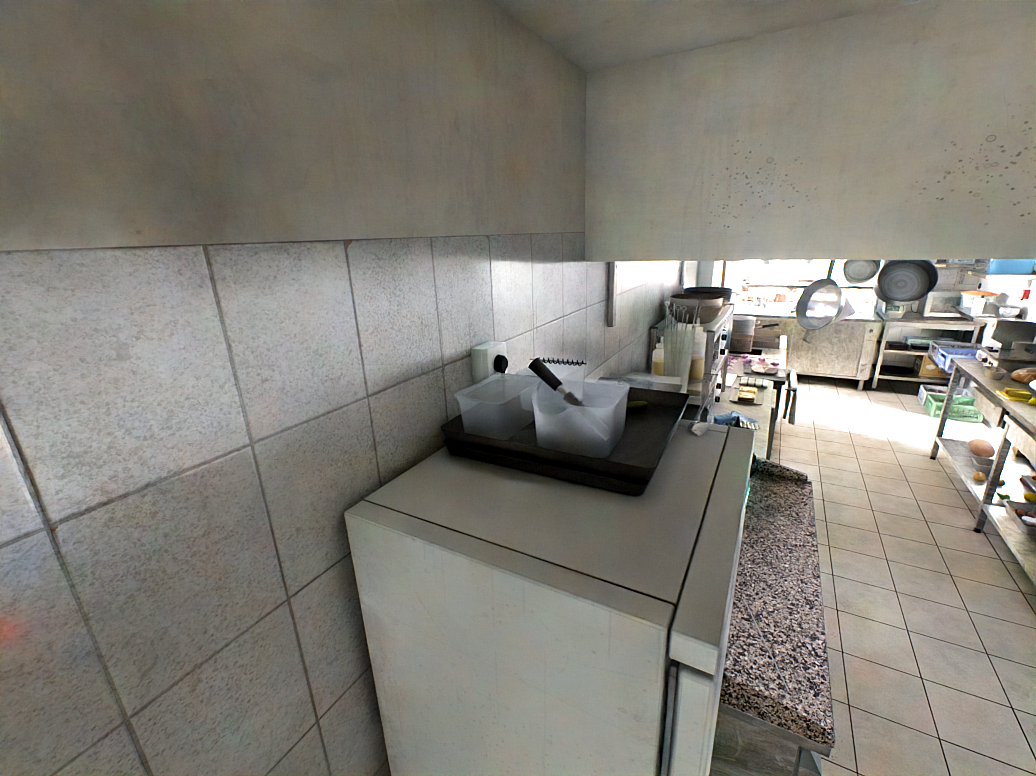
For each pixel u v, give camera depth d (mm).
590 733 589
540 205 1206
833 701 2011
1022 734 1855
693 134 1266
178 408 518
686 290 3026
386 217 751
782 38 1118
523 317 1200
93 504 462
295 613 690
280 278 605
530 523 672
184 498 535
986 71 974
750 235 1270
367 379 758
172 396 511
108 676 491
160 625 529
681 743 520
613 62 1281
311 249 639
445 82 833
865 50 1053
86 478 454
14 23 377
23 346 405
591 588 545
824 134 1131
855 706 1987
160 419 504
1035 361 3280
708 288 3154
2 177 382
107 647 487
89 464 455
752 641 1363
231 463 578
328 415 698
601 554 602
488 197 995
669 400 1018
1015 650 2215
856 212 1145
